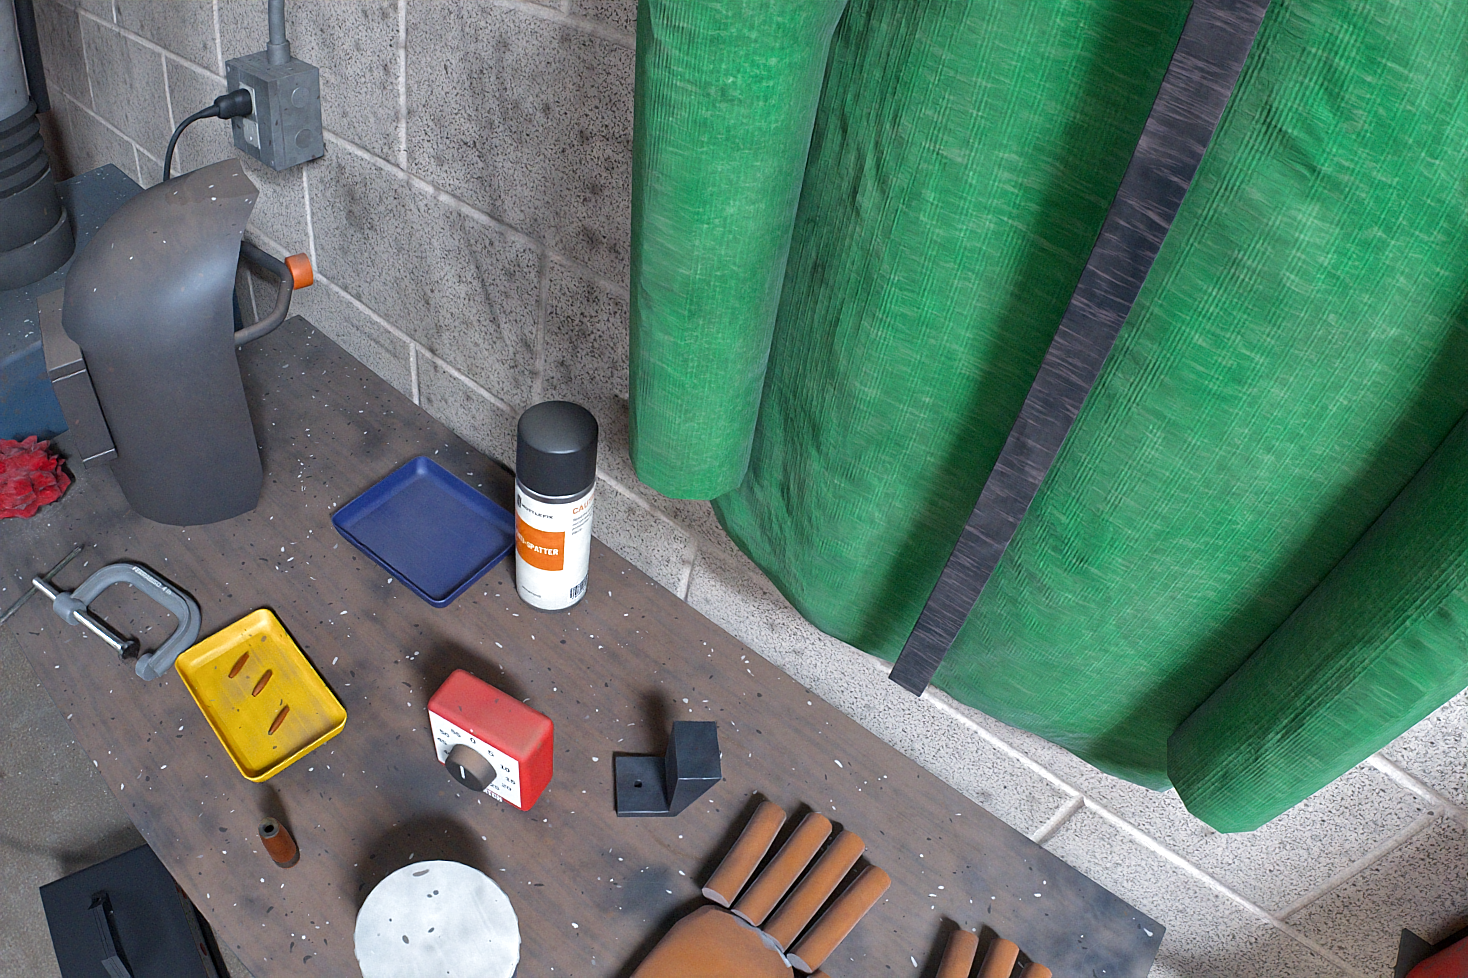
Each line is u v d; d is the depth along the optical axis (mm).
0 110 734
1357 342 297
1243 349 319
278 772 630
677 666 783
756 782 714
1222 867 613
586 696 743
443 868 536
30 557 705
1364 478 331
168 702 646
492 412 895
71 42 1179
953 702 704
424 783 654
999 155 339
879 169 375
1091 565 424
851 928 620
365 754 660
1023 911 666
